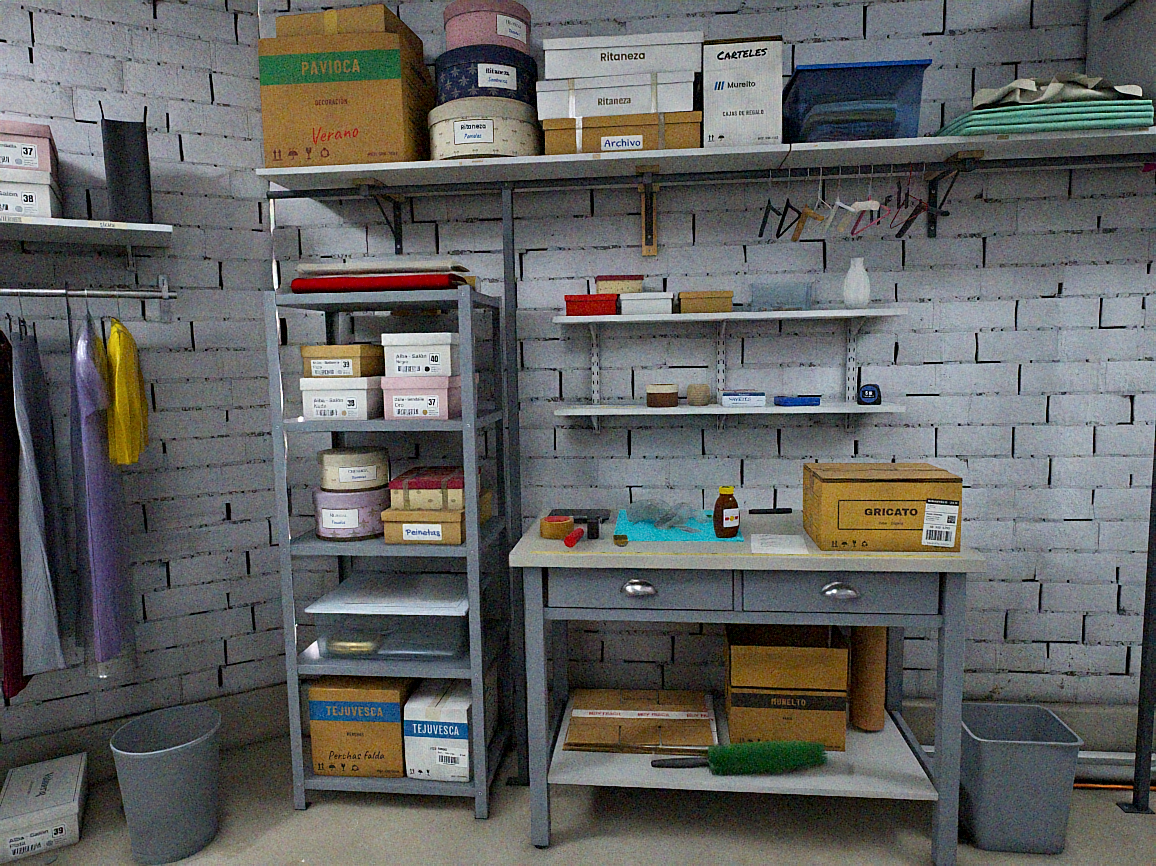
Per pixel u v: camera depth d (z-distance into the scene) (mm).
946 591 1961
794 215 2493
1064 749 2045
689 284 2552
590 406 2528
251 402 2702
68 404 2436
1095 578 2509
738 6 2445
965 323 2471
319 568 2803
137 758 2063
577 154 2166
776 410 2367
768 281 2523
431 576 2645
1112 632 2522
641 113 2161
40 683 2461
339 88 2231
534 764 2134
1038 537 2515
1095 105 1982
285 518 2272
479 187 2304
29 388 2118
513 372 2348
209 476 2656
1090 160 2112
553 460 2665
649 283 2565
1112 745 2514
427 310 2607
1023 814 2088
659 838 2200
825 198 2477
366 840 2215
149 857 2122
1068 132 2021
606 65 2158
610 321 2414
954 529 1972
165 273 2539
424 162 2215
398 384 2229
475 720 2274
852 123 2160
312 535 2404
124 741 2216
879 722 2339
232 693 2750
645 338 2587
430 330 2665
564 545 2124
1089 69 2319
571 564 2026
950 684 1985
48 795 2252
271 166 2273
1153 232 2383
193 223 2568
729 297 2374
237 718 2753
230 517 2709
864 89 2297
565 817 2307
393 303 2249
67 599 2340
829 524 2006
